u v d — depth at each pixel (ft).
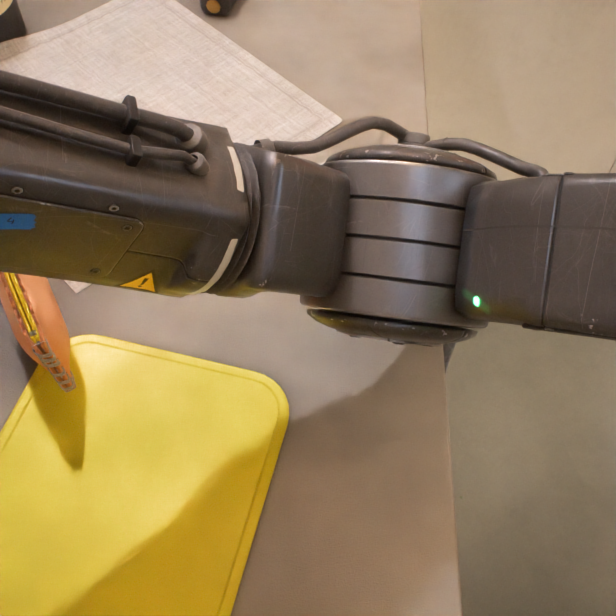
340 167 1.110
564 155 4.111
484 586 4.081
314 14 2.108
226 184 0.965
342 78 1.949
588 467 4.499
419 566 1.226
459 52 3.616
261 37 2.040
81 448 1.322
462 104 3.863
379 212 1.070
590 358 4.946
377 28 2.077
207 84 1.914
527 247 0.948
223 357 1.447
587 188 0.896
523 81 3.734
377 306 1.065
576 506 4.356
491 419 4.665
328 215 1.061
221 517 1.256
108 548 1.223
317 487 1.299
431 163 1.088
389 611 1.185
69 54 1.967
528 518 4.306
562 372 4.878
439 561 1.231
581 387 4.816
